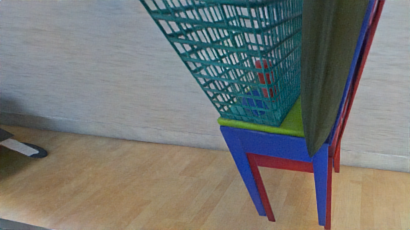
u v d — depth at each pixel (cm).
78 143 78.7
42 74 57.2
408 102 47.5
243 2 14.8
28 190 61.7
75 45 47.3
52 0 39.2
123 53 47.2
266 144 30.3
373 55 39.4
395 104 48.5
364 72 42.7
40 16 42.3
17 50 51.0
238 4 14.9
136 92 57.9
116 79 54.7
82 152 75.0
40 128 83.6
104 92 59.9
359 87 45.9
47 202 58.8
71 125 77.8
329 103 19.1
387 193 65.3
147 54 46.5
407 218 58.8
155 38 42.9
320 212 46.4
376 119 53.6
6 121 82.6
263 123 27.4
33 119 78.1
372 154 65.9
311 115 19.9
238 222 56.1
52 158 72.2
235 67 19.9
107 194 61.6
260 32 16.9
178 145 79.3
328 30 13.2
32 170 67.7
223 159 74.7
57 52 49.8
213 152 77.4
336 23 12.9
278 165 34.9
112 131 77.2
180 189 63.9
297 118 29.9
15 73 58.4
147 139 78.6
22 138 79.9
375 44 37.6
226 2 14.9
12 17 43.5
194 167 71.2
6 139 62.1
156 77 52.1
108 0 37.7
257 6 15.4
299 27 26.6
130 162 72.0
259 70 19.8
